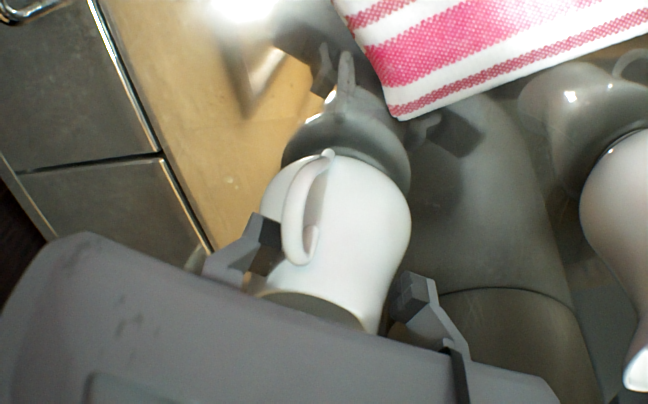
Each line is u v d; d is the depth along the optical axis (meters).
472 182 0.212
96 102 0.225
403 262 0.263
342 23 0.171
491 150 0.196
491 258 0.245
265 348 0.104
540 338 0.224
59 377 0.072
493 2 0.138
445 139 0.198
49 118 0.241
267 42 0.184
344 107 0.199
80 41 0.198
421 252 0.254
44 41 0.201
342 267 0.159
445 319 0.158
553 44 0.139
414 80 0.157
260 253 0.149
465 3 0.140
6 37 0.203
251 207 0.258
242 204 0.258
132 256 0.106
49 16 0.189
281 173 0.202
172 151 0.241
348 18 0.148
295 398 0.097
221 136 0.226
